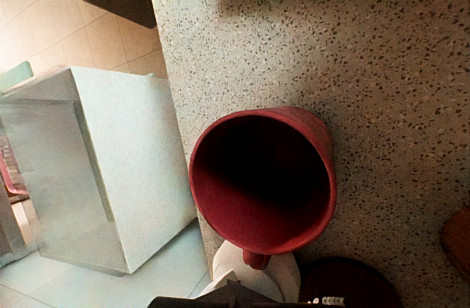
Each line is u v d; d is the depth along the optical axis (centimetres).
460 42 13.6
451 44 13.8
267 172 20.5
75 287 37.8
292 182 19.7
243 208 15.8
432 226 16.3
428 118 15.0
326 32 16.3
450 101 14.4
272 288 17.3
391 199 17.0
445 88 14.3
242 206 15.9
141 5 98.5
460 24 13.4
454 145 14.8
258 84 19.4
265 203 17.3
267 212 16.0
